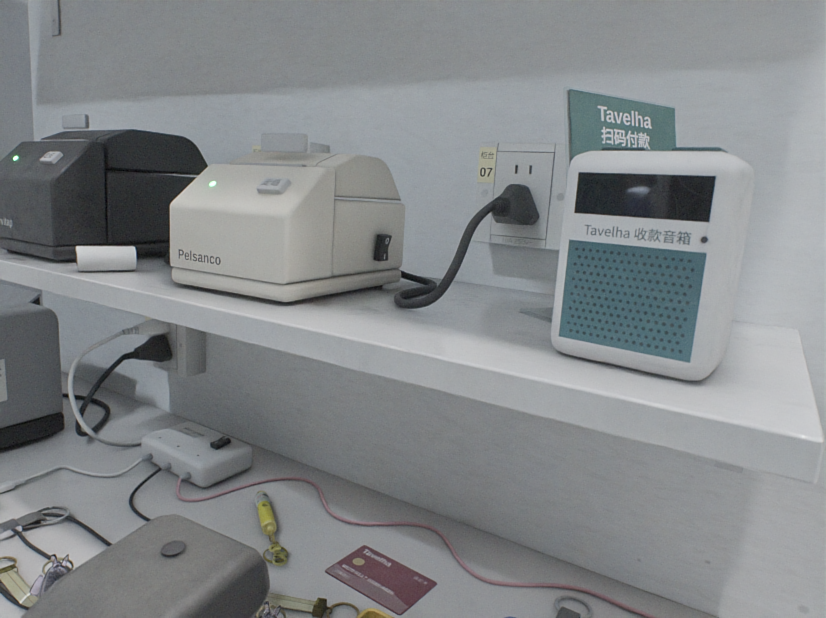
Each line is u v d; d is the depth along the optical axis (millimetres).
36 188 517
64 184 511
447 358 287
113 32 807
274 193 393
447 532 583
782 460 215
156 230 594
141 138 569
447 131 557
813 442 209
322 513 603
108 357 916
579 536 539
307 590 484
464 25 535
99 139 548
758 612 466
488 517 588
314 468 701
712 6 430
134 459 693
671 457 487
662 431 237
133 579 241
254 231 388
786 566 451
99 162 535
